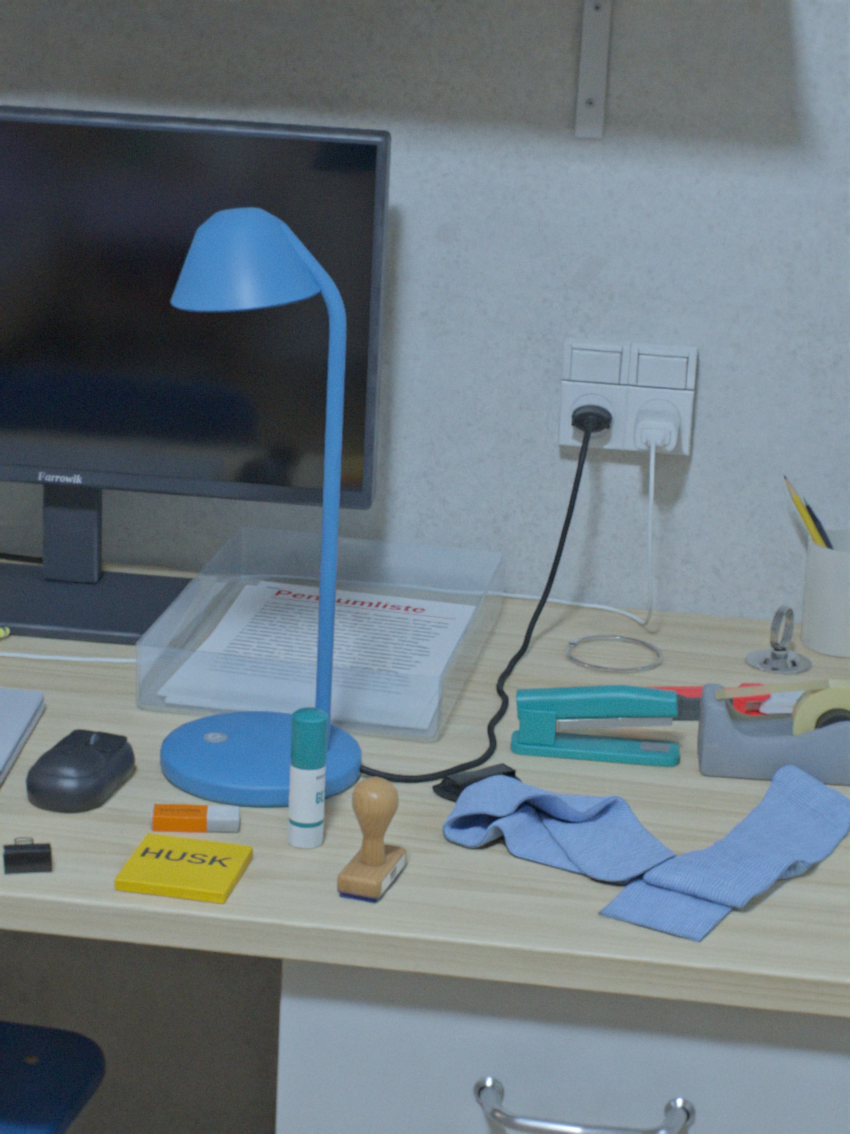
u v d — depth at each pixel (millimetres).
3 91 2186
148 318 2080
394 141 2155
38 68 2176
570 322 2182
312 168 2026
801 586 2227
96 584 2198
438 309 2194
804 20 2080
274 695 1973
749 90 2103
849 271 2137
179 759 1809
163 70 2162
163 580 2218
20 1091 1951
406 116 2147
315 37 2136
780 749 1867
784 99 2101
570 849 1723
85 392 2106
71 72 2173
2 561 2284
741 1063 1634
